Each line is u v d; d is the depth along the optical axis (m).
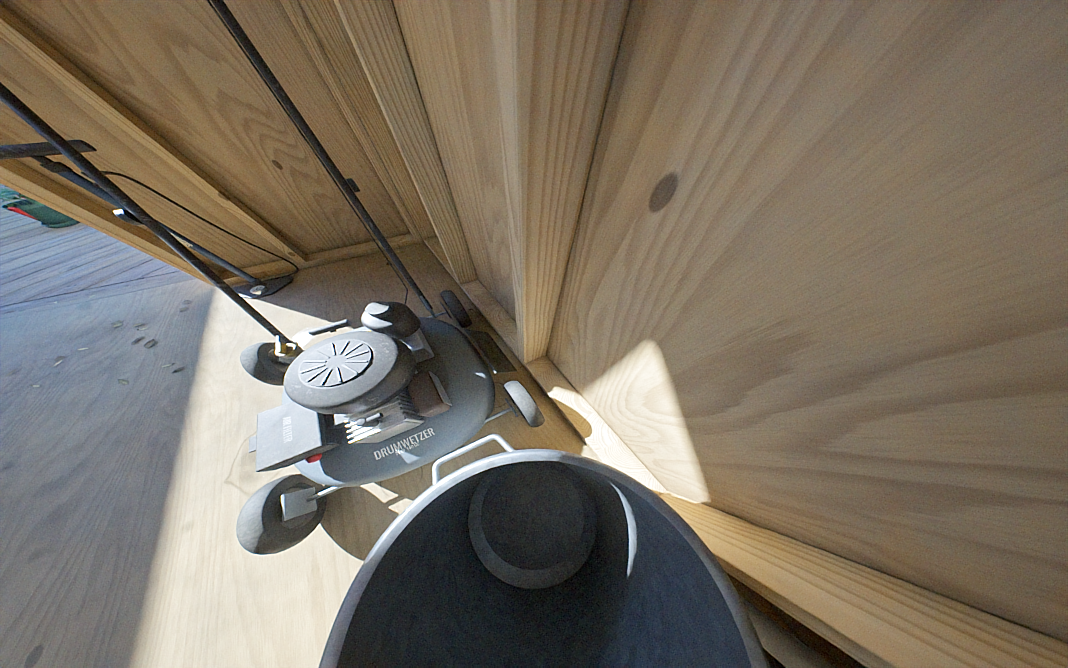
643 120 0.185
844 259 0.139
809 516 0.262
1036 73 0.081
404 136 0.544
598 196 0.261
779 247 0.160
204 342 0.900
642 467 0.602
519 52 0.152
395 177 1.003
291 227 1.088
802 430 0.216
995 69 0.085
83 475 0.621
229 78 0.701
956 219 0.105
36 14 0.533
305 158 0.914
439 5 0.304
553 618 0.398
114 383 0.791
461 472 0.278
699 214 0.189
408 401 0.551
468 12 0.271
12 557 0.522
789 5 0.110
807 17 0.108
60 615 0.468
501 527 0.542
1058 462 0.117
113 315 0.991
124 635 0.452
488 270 0.834
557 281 0.419
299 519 0.506
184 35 0.621
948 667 0.160
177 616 0.467
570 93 0.182
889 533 0.202
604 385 0.538
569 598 0.430
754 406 0.243
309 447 0.445
